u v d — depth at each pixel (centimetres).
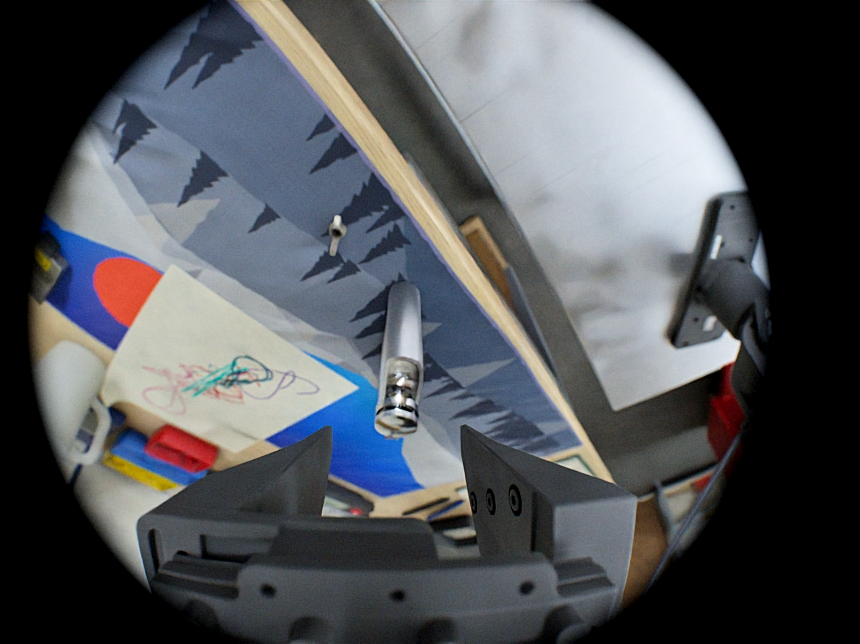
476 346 30.7
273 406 38.4
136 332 30.4
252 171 20.0
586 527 6.3
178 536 5.5
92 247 23.7
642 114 20.5
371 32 79.2
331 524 5.8
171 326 29.6
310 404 37.9
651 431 221.7
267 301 27.4
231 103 17.3
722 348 37.0
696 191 23.9
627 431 220.4
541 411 38.2
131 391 37.9
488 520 9.9
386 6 17.2
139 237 23.2
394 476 51.9
